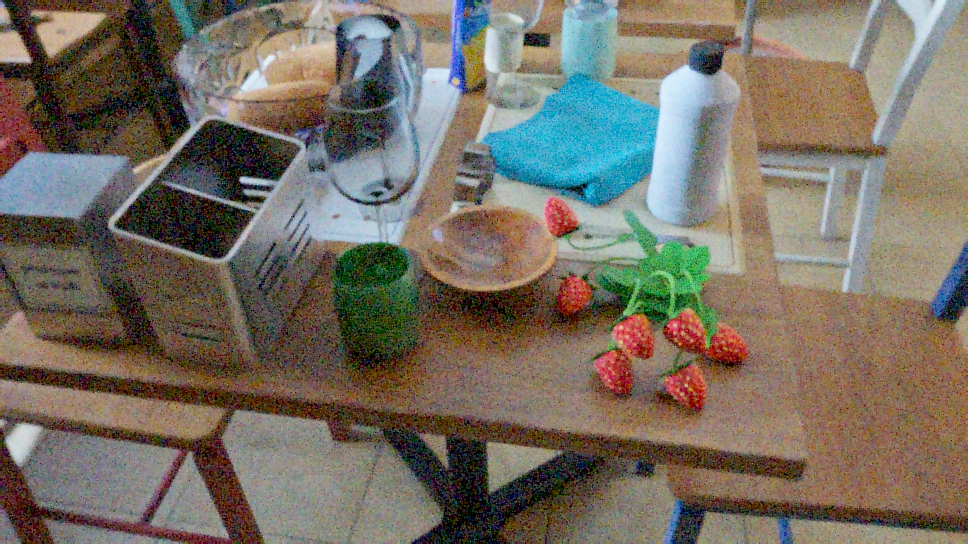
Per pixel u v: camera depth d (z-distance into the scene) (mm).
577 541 1359
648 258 741
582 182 833
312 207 747
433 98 1047
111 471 1508
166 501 1452
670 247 743
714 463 607
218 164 750
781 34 2914
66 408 1029
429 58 1143
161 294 636
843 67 1693
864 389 1003
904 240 1959
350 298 633
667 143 761
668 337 617
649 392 642
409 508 1421
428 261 715
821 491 891
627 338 613
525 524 1388
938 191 2114
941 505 872
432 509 1418
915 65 1345
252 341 661
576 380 655
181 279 618
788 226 2020
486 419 627
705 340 615
